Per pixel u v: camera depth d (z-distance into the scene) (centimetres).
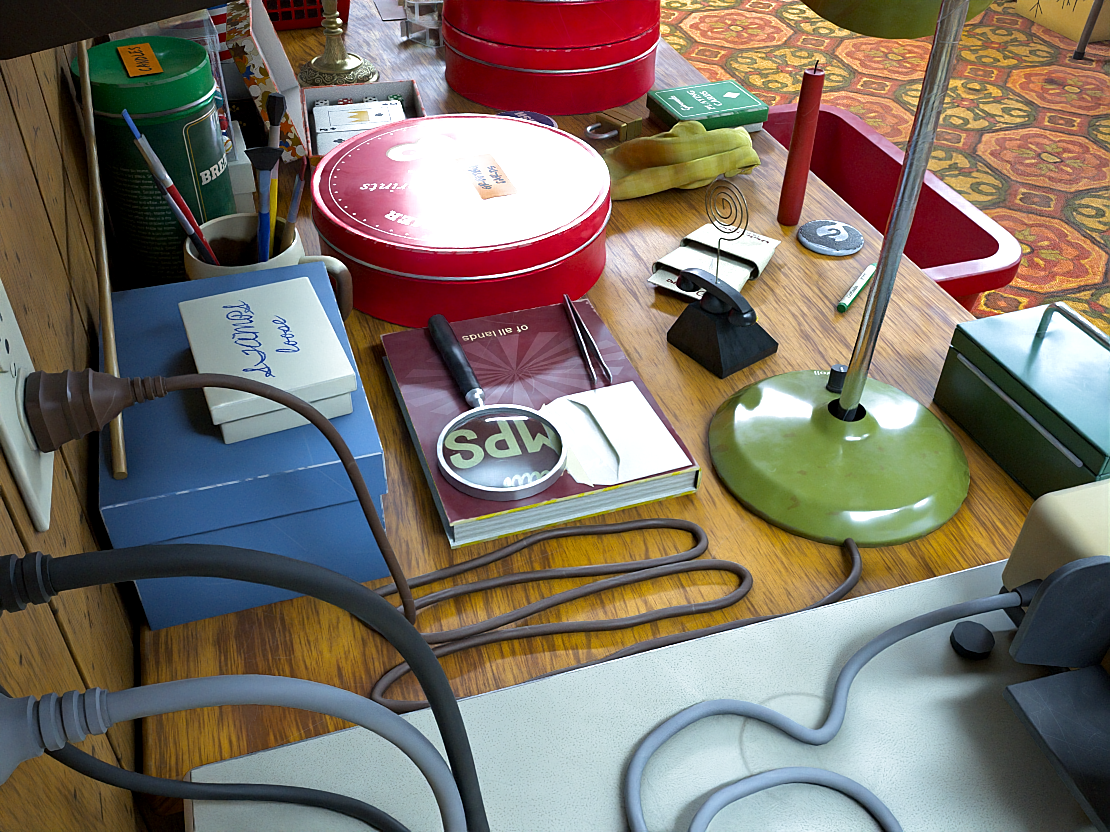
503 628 57.7
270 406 53.7
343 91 108.7
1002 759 41.7
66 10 38.0
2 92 51.5
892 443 66.2
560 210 80.2
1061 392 64.2
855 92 282.8
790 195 91.2
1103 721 38.9
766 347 77.1
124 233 78.6
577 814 39.6
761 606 59.2
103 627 51.0
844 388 65.1
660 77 119.4
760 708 42.5
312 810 39.5
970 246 134.1
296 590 19.9
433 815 39.5
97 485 56.6
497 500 62.2
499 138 89.9
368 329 79.8
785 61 299.6
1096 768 37.4
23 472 39.7
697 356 76.8
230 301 59.8
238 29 89.1
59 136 66.5
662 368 76.5
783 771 40.3
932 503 63.7
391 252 76.0
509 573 60.9
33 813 34.3
